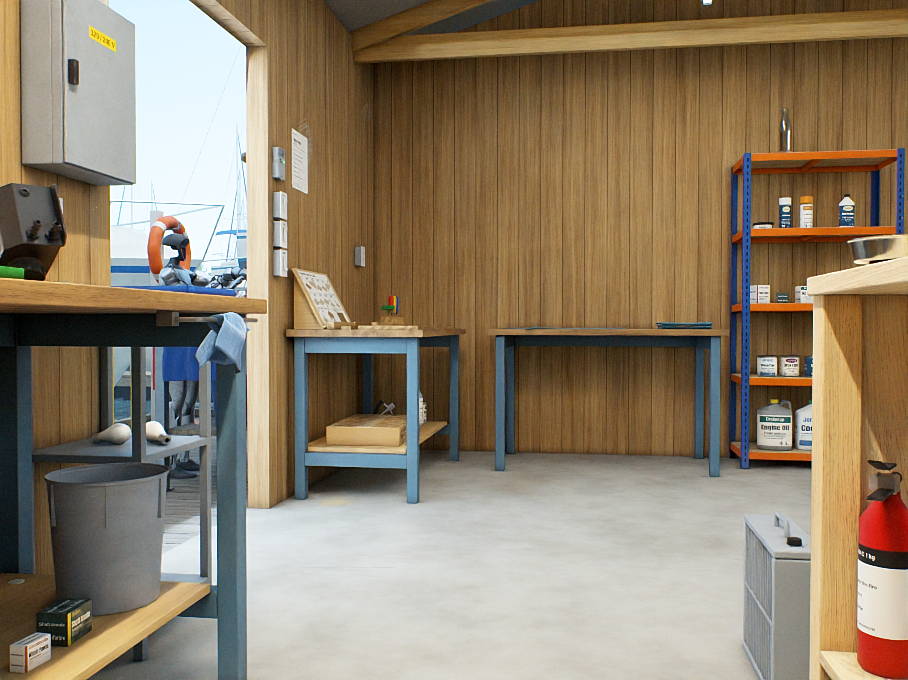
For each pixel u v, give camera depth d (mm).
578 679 1874
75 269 2236
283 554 2892
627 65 5087
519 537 3129
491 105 5222
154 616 1610
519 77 5191
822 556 1294
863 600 1217
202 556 2311
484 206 5242
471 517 3453
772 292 4983
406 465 3724
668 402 5091
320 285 4065
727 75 4997
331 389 4480
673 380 5084
